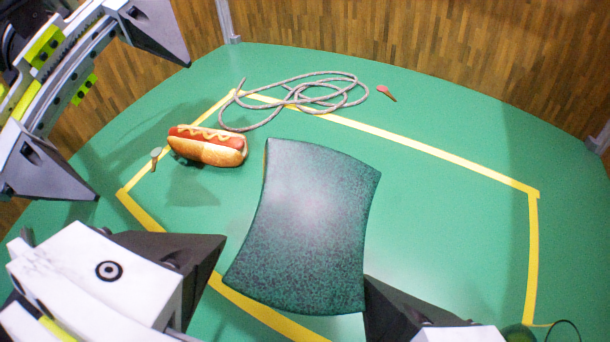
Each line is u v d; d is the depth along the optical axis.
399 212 0.291
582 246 0.198
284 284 0.101
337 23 0.559
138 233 0.075
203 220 0.303
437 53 0.477
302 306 0.098
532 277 0.198
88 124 0.456
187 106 0.501
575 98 0.310
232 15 0.696
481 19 0.362
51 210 0.322
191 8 0.591
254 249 0.105
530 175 0.303
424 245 0.257
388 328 0.082
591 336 0.113
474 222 0.267
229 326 0.212
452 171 0.326
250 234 0.108
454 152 0.351
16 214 0.301
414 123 0.404
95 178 0.373
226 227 0.295
